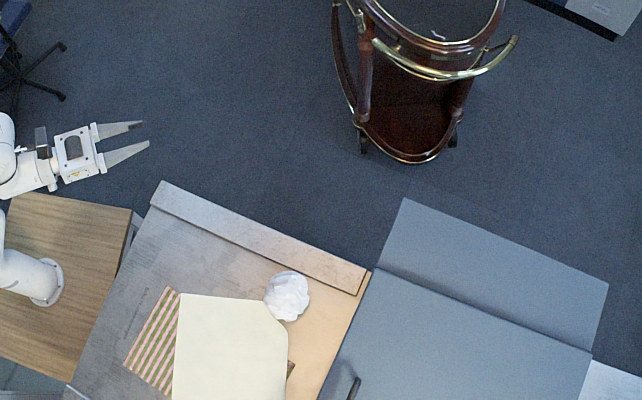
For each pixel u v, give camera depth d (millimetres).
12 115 2007
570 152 1916
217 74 2087
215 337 855
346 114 1998
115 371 842
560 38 2107
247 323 866
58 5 2315
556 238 1804
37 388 1674
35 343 1041
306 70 2073
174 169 1951
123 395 827
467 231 855
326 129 1980
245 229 910
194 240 919
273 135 1980
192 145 1981
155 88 2081
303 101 2025
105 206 1148
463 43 1111
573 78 2033
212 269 901
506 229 1824
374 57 1512
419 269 837
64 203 1156
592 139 1933
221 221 917
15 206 1160
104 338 863
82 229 1132
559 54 2076
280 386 826
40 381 1683
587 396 795
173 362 843
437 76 1095
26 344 1040
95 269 1098
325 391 760
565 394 735
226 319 867
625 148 1916
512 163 1908
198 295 882
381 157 1934
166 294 884
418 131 1791
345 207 1875
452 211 1855
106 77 2119
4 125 739
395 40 1161
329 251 1824
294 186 1908
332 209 1874
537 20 2143
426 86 1700
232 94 2050
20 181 776
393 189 1891
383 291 808
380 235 1836
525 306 808
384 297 805
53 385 1679
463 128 1963
